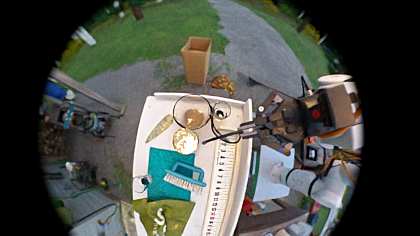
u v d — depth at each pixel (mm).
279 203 615
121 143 1233
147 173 317
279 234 286
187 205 282
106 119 1053
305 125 89
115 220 828
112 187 1117
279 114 116
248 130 292
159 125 344
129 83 1403
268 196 465
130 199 1098
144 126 348
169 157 327
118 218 907
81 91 488
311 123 75
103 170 1157
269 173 489
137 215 289
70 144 1216
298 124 101
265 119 135
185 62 933
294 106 103
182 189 310
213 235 272
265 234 317
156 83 1381
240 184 282
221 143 330
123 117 1297
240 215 531
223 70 1419
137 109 1313
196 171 304
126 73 1453
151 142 339
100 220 553
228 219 288
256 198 467
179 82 1376
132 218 1030
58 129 972
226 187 307
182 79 1385
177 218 270
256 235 333
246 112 317
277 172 446
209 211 293
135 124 1277
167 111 356
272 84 1400
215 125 348
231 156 323
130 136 1250
